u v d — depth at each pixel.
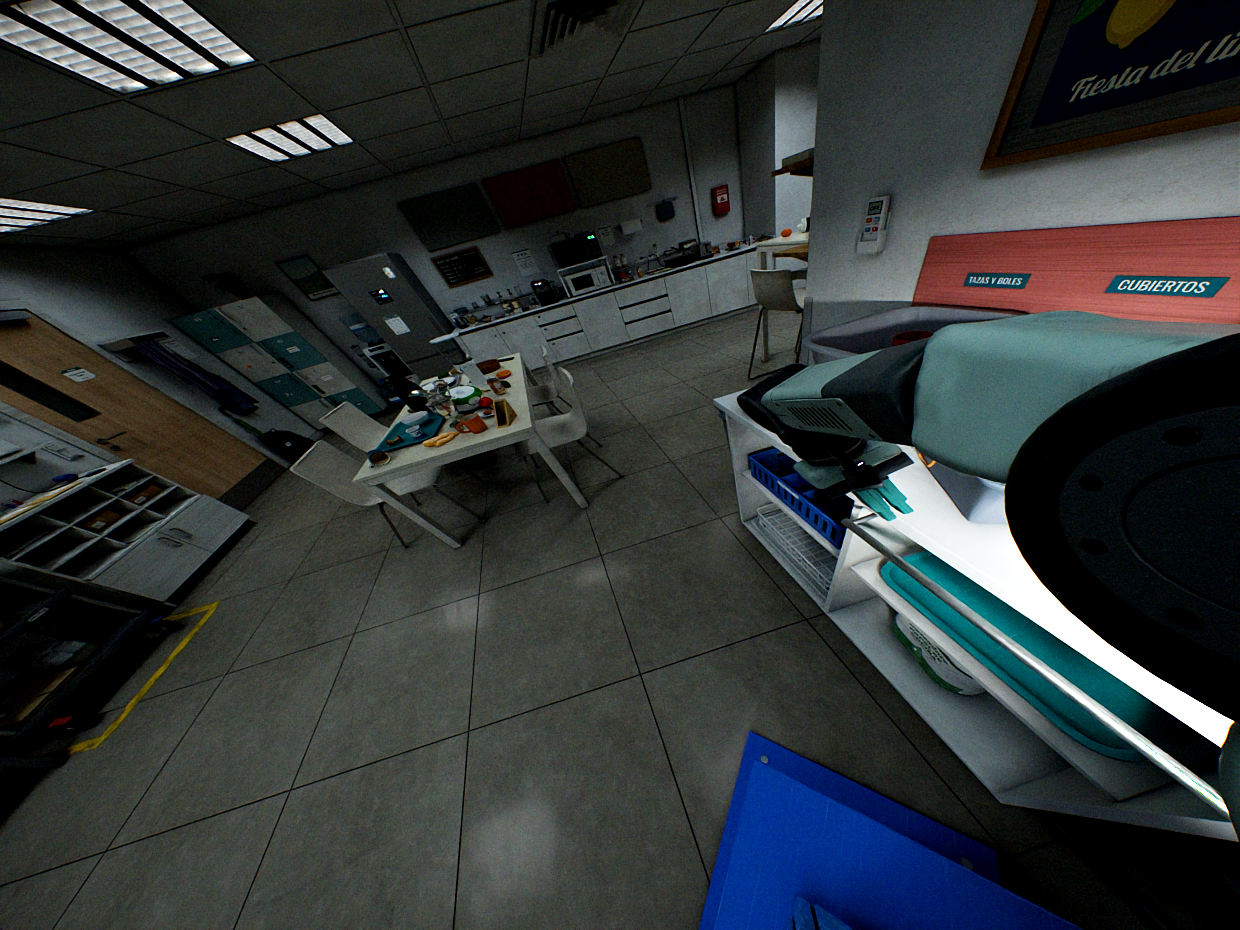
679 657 1.168
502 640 1.377
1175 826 0.398
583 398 3.311
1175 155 0.500
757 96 3.206
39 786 1.325
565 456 2.473
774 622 1.190
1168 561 0.069
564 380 1.974
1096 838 0.641
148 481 2.320
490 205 3.547
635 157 3.533
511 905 0.804
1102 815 0.488
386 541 2.124
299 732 1.261
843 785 0.830
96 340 2.651
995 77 0.616
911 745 0.867
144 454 2.570
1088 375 0.092
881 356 0.202
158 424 2.750
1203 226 0.505
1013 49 0.583
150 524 2.196
